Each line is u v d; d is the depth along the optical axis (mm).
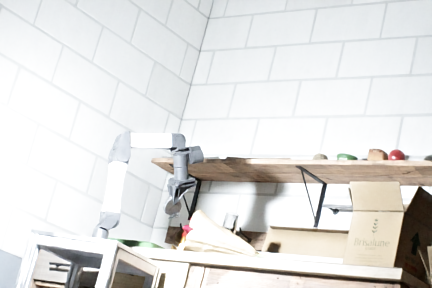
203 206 4948
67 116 4624
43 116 4507
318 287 3480
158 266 3834
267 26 5162
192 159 4036
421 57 4525
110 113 4849
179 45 5247
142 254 3971
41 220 4499
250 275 3669
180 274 3845
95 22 4764
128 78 4946
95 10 4762
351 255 3559
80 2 4683
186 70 5292
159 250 3927
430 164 3979
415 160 4340
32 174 4456
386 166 4120
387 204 3526
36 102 4473
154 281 3815
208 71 5287
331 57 4836
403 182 4273
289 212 4630
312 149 4691
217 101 5164
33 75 4458
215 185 4954
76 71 4667
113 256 3573
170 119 5193
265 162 4479
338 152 4597
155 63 5103
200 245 3812
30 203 4446
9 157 4351
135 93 4986
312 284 3499
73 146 4655
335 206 4383
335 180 4478
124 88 4924
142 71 5026
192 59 5330
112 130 4859
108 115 4838
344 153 4345
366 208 3590
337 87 4745
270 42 5106
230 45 5263
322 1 5007
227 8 5384
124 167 3894
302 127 4776
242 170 4669
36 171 4476
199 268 3817
